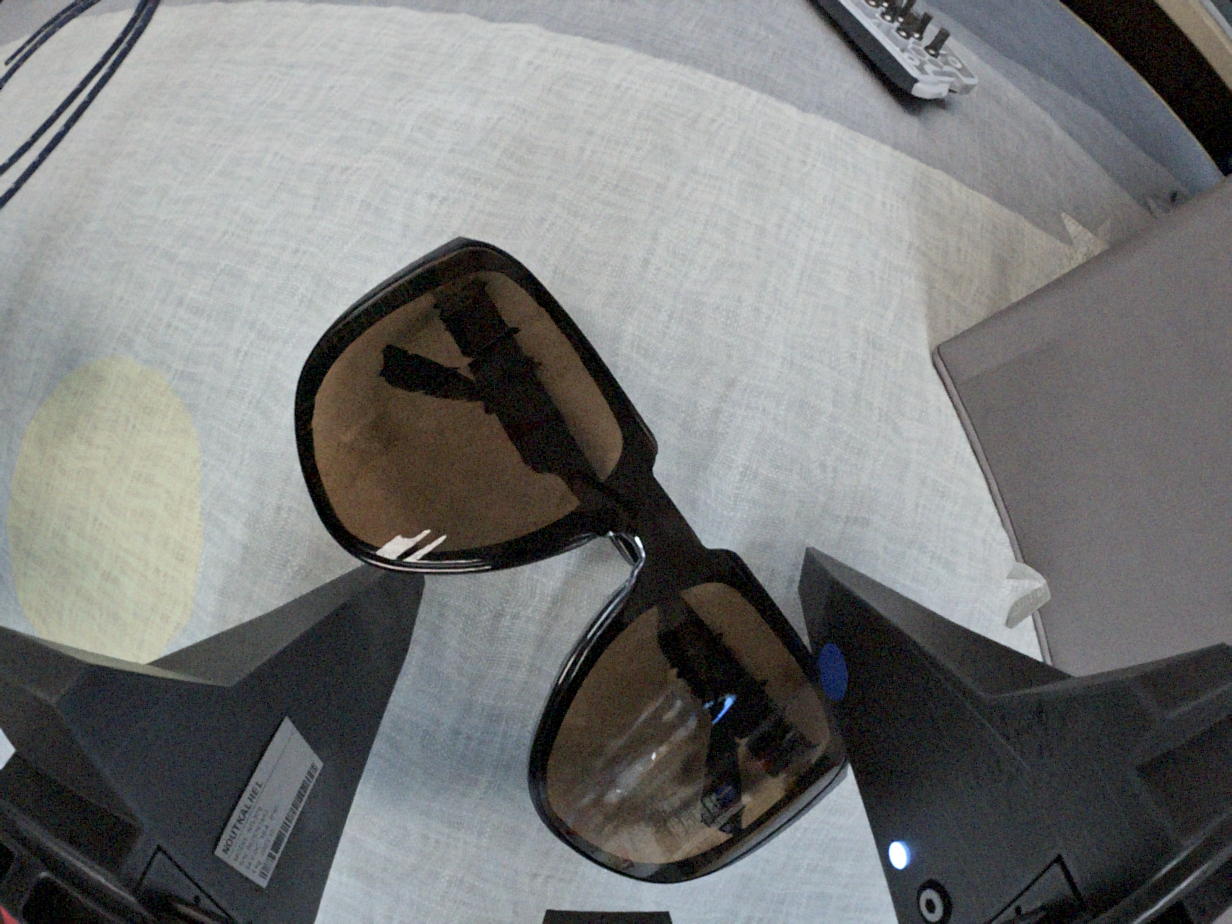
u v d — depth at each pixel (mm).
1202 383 64
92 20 129
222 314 123
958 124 167
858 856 124
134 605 110
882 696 75
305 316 126
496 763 118
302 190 131
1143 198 188
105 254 119
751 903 119
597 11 152
